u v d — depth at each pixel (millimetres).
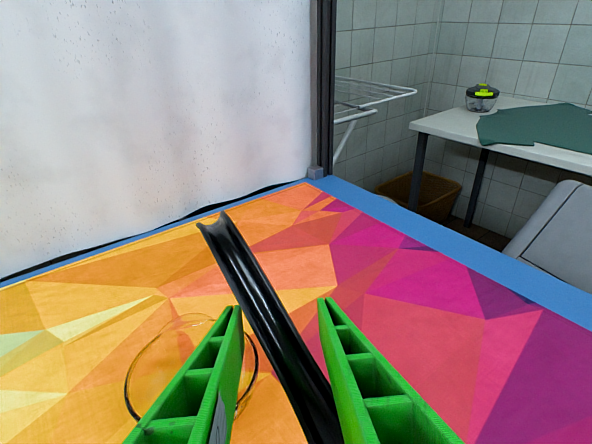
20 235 608
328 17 746
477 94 1542
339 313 90
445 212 2172
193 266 624
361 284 572
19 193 585
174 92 672
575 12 1524
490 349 461
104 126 609
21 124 552
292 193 850
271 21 721
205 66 682
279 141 848
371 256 634
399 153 2228
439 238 677
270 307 95
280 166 880
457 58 1963
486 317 507
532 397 404
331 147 896
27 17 504
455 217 2294
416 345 469
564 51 1596
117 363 458
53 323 520
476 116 1547
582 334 477
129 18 577
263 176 870
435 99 2140
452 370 436
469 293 548
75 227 654
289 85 796
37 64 530
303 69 805
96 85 579
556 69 1641
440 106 2131
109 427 389
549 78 1672
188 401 67
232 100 738
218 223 113
